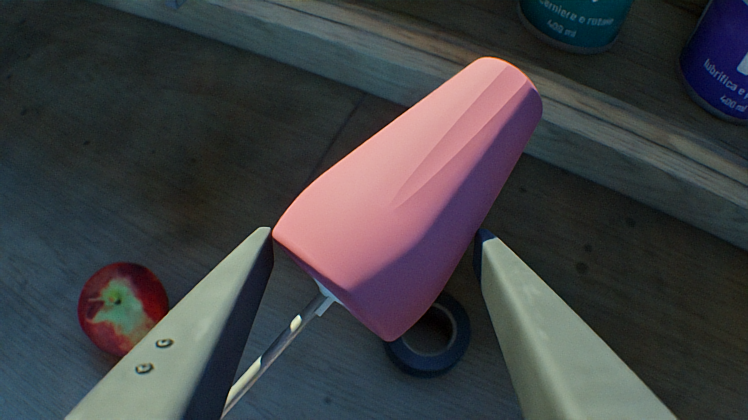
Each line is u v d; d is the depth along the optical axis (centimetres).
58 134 53.2
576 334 10.6
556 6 27.7
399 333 15.4
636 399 8.4
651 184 47.8
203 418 9.5
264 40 57.1
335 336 42.9
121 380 9.0
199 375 9.5
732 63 24.7
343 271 14.0
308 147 52.7
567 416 8.3
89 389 39.6
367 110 55.4
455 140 15.4
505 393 40.7
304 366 41.6
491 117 15.8
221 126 53.9
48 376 39.9
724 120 27.4
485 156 15.6
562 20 28.1
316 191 15.3
